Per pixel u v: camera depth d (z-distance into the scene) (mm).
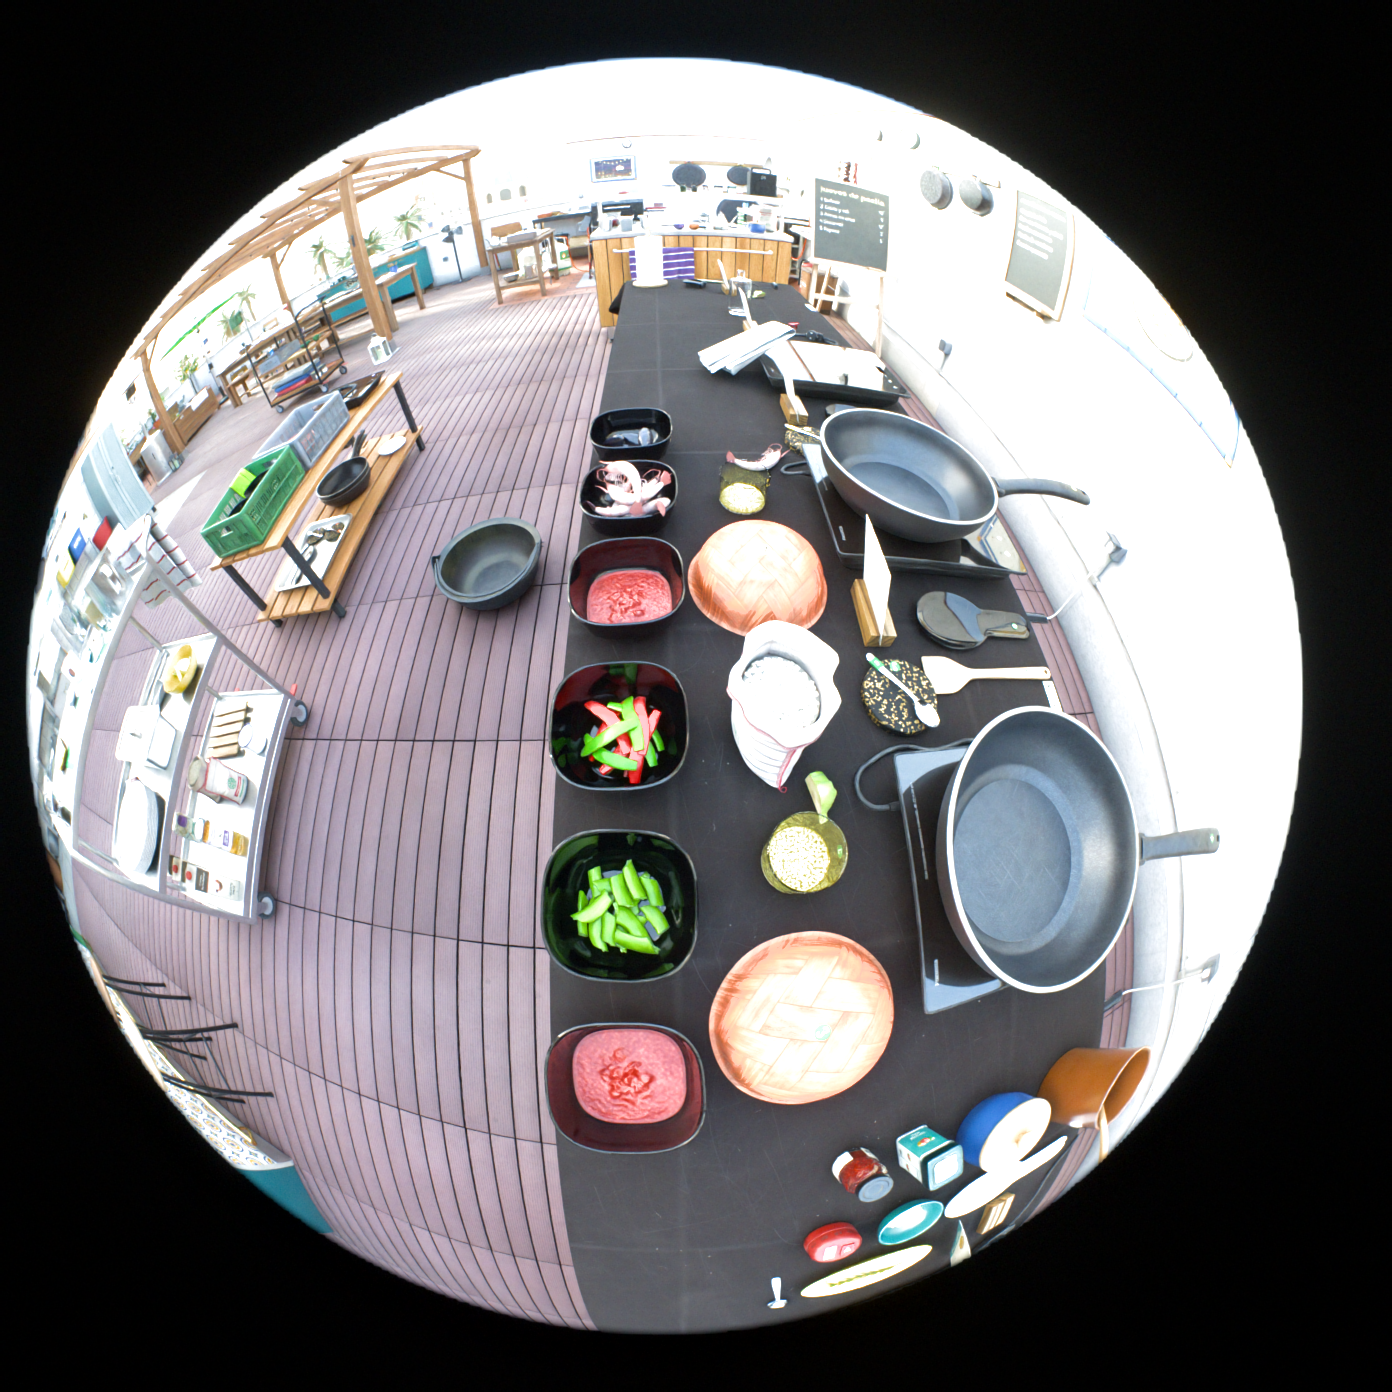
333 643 1588
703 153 3286
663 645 630
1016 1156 211
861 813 518
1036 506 1597
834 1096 364
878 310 2406
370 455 2017
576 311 3253
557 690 523
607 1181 319
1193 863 710
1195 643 785
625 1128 339
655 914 460
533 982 1064
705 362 976
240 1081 725
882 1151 315
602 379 2446
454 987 1045
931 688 575
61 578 1168
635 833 450
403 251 4060
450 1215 633
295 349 2674
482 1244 570
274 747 1207
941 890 362
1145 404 725
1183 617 835
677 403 934
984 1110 296
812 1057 342
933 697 568
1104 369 864
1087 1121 170
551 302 3510
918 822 448
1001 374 1552
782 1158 328
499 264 4858
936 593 645
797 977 387
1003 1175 231
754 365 1043
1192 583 762
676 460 823
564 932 442
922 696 570
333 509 1813
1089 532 1283
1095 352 865
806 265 3194
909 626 638
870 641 611
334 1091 825
